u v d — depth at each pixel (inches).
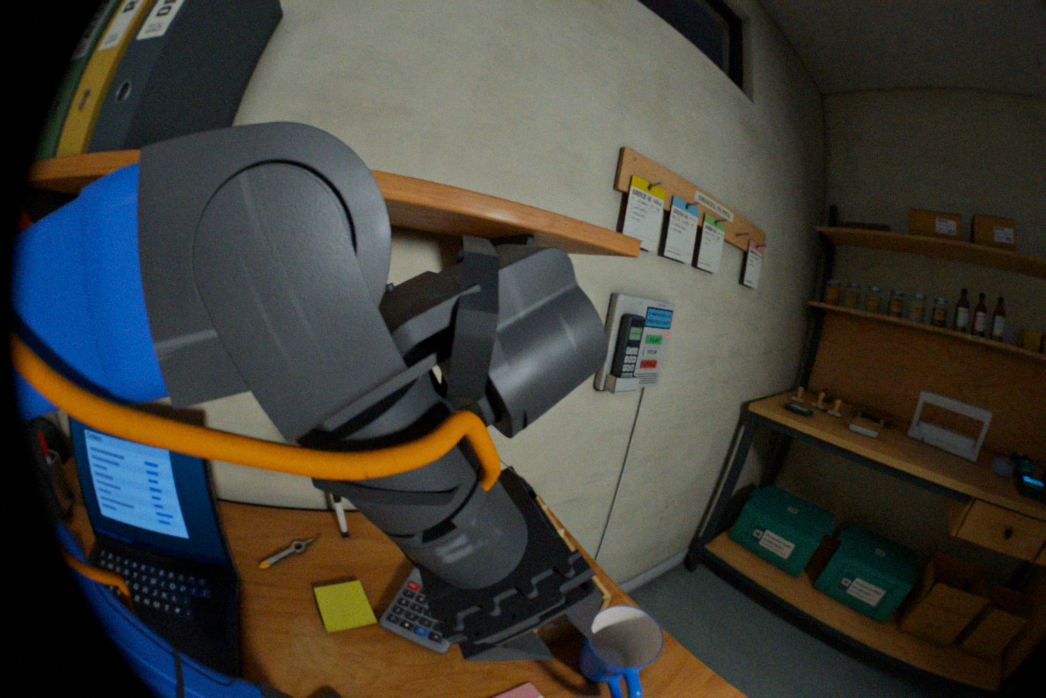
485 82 18.20
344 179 2.15
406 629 9.82
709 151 31.84
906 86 35.45
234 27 4.96
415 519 3.38
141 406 7.05
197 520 6.24
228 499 11.61
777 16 37.57
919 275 39.86
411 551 3.67
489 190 20.25
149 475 4.63
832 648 22.49
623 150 24.92
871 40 30.56
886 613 19.50
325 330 2.11
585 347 5.02
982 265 26.85
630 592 41.34
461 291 3.58
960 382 30.28
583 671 9.61
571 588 4.63
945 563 18.24
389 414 3.07
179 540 4.77
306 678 4.30
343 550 13.57
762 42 36.65
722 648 28.50
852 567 27.98
